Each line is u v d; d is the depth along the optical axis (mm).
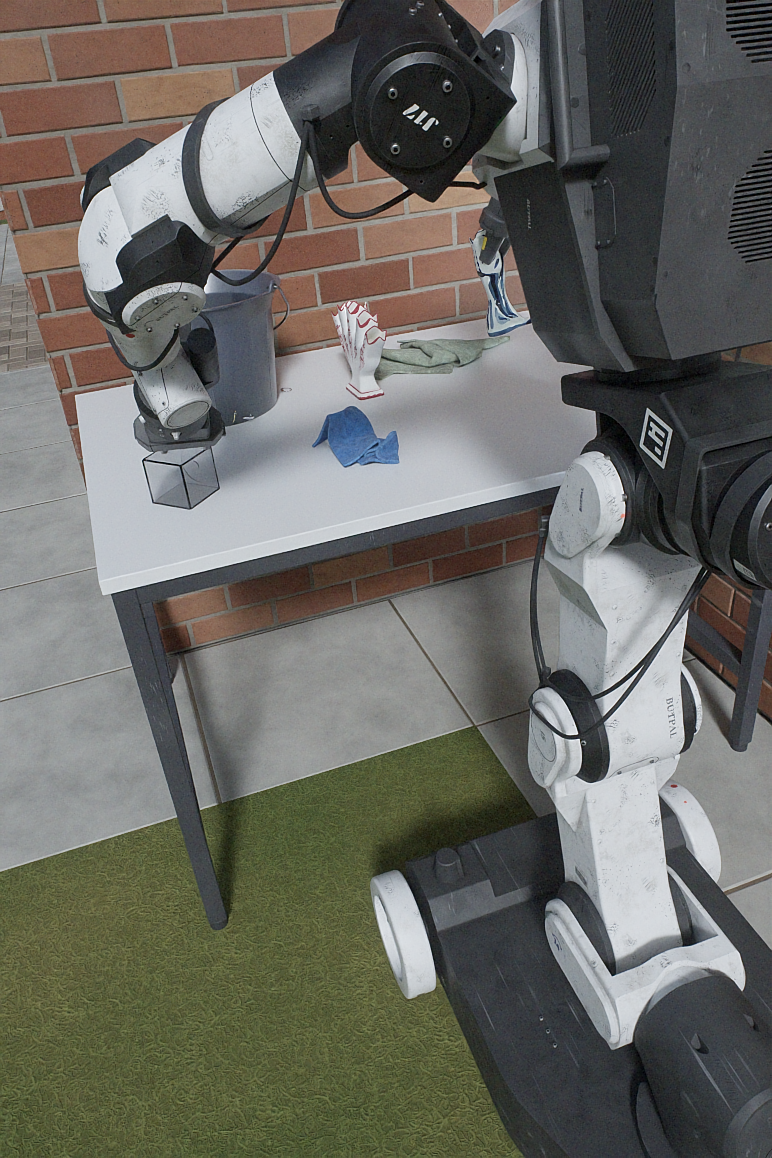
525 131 709
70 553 2927
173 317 807
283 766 1982
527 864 1459
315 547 1301
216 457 1532
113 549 1277
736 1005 1062
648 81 605
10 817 1918
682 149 603
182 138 710
